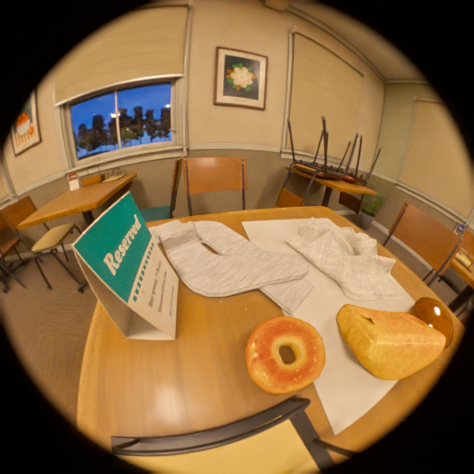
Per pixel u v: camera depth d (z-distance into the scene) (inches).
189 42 23.86
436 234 12.78
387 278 8.68
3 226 16.52
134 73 24.79
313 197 76.85
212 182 32.71
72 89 18.10
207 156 51.14
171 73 28.98
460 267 8.11
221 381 4.48
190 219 15.43
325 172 39.34
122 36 14.17
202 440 2.29
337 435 1.98
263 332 5.46
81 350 19.96
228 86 37.20
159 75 27.99
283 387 3.59
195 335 6.16
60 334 20.42
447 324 2.60
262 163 58.61
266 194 67.67
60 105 19.38
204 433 2.53
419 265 48.22
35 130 17.97
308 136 54.45
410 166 48.50
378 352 3.03
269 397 3.89
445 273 19.82
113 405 2.64
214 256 10.38
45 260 40.38
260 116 46.84
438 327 2.93
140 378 4.00
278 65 34.71
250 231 13.86
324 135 32.06
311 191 74.10
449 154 23.13
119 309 5.02
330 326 6.35
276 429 2.49
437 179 34.23
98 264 3.10
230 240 12.05
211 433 2.55
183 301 7.70
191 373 4.64
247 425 2.86
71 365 15.82
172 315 6.51
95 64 16.82
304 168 45.71
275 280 8.48
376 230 78.98
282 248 11.95
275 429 2.50
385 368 2.95
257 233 13.63
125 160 41.42
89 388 2.77
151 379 4.09
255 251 11.03
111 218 4.07
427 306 4.23
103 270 3.24
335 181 43.66
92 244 3.03
